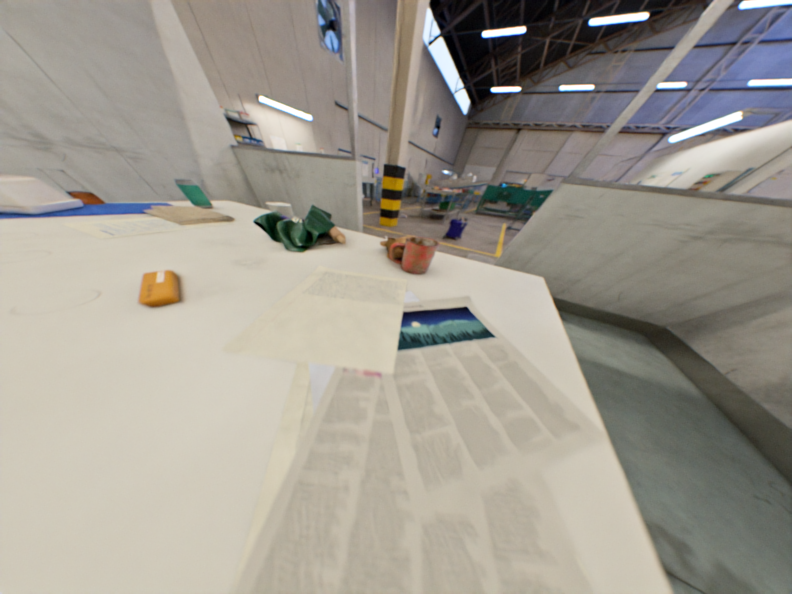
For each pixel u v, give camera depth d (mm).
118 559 90
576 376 218
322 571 93
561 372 221
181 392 155
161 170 1561
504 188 6616
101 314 216
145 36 1218
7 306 210
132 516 101
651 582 102
